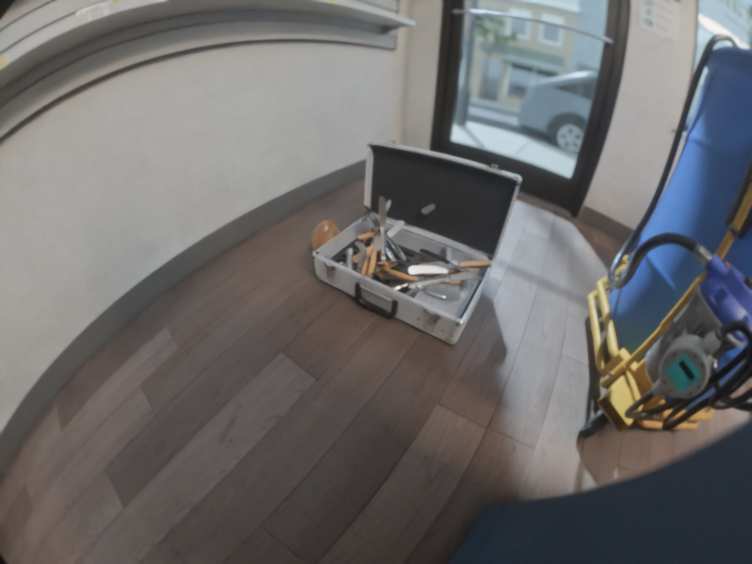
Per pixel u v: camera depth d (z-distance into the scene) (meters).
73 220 0.365
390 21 0.813
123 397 0.452
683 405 0.296
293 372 0.586
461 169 0.671
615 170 0.968
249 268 0.846
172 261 0.728
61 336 0.389
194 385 0.527
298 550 0.304
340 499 0.391
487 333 0.690
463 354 0.642
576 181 1.180
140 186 0.528
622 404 0.384
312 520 0.354
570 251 1.011
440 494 0.403
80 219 0.385
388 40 1.005
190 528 0.282
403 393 0.564
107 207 0.455
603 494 0.134
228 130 0.699
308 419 0.508
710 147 0.202
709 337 0.171
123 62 0.272
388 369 0.608
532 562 0.142
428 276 0.752
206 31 0.408
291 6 0.512
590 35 0.611
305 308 0.731
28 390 0.247
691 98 0.217
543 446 0.459
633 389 0.405
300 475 0.418
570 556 0.108
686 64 0.361
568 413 0.510
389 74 1.187
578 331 0.694
